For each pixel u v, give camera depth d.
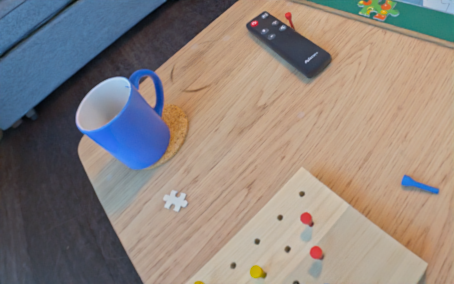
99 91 0.367
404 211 0.263
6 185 0.893
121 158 0.342
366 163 0.311
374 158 0.313
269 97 0.415
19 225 0.763
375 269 0.215
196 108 0.432
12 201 0.836
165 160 0.370
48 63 1.125
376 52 0.425
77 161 0.915
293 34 0.473
